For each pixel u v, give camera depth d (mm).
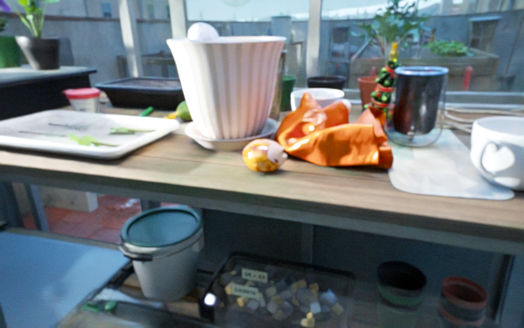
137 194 523
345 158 492
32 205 1478
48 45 907
